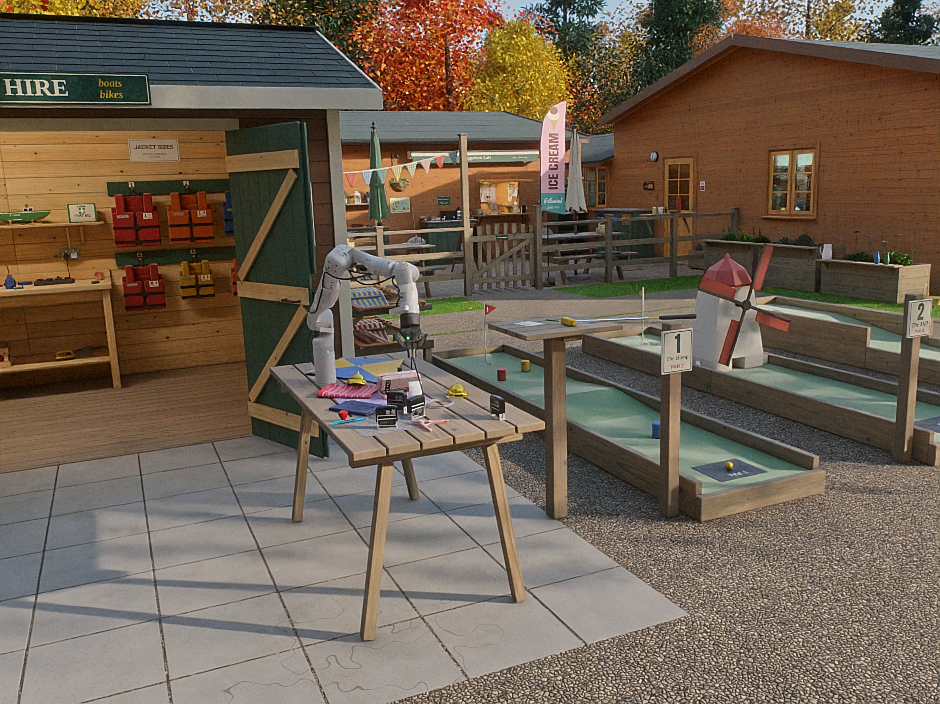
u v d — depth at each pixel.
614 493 4.266
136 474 4.802
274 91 4.872
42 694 2.699
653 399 5.368
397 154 16.554
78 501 4.407
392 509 4.149
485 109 29.731
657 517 3.945
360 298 7.029
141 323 7.480
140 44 5.447
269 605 3.230
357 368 3.862
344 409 3.141
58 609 3.253
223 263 7.683
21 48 4.964
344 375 3.731
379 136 16.266
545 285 12.799
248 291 5.158
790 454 4.299
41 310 7.130
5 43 5.023
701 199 14.632
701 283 6.044
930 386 6.157
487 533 3.825
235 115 5.104
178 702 2.631
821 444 4.925
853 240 11.740
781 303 8.539
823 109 11.966
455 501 4.228
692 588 3.252
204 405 6.318
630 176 16.519
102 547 3.816
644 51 34.243
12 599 3.347
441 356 7.164
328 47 5.981
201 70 5.037
